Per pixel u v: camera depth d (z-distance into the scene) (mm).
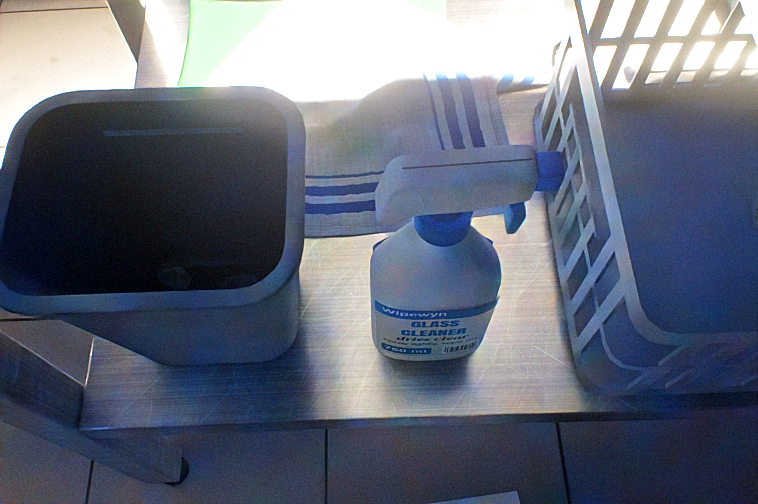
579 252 524
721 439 864
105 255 513
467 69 671
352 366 558
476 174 342
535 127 657
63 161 460
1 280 382
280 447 872
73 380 540
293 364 560
